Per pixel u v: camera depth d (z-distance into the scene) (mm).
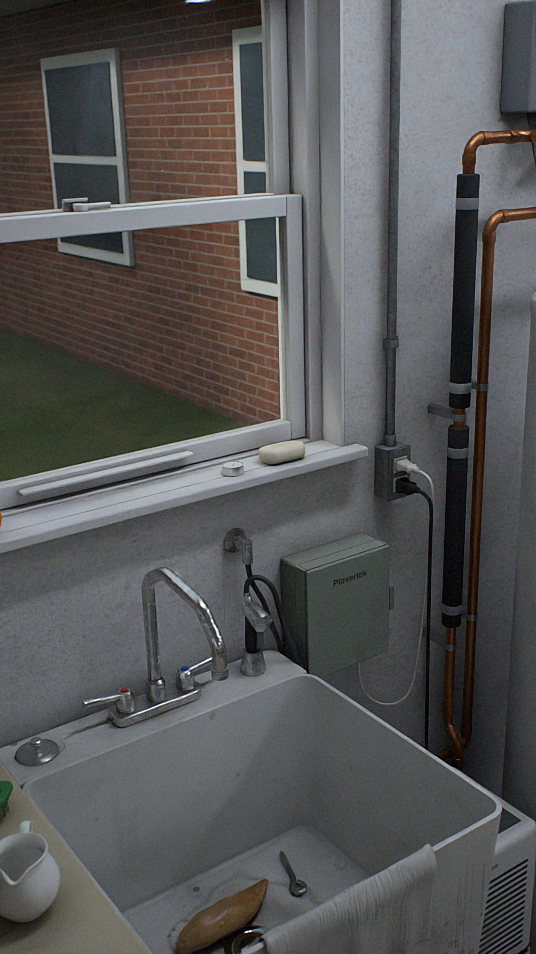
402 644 2171
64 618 1670
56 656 1681
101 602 1703
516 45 1857
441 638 2149
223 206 1719
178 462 1804
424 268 1922
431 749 2325
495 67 1890
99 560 1679
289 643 1858
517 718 2056
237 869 1806
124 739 1654
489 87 1895
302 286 1858
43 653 1665
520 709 2037
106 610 1713
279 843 1867
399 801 1671
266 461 1823
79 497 1695
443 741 2343
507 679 2422
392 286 1858
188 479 1770
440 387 2031
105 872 1673
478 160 1928
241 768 1795
